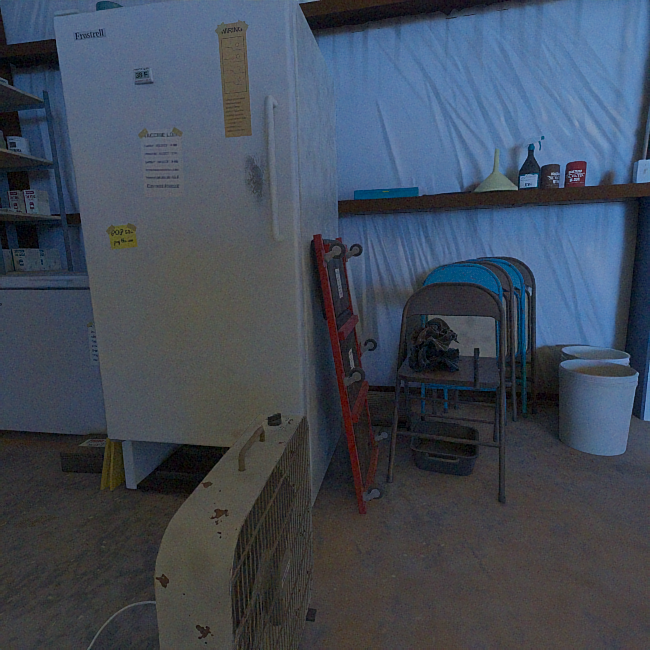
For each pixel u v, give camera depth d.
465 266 2.356
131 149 1.306
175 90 1.245
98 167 1.340
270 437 0.903
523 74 2.221
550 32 2.172
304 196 1.321
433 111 2.349
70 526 1.463
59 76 2.789
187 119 1.253
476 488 1.617
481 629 1.030
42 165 2.669
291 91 1.184
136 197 1.331
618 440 1.834
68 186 2.899
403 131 2.392
